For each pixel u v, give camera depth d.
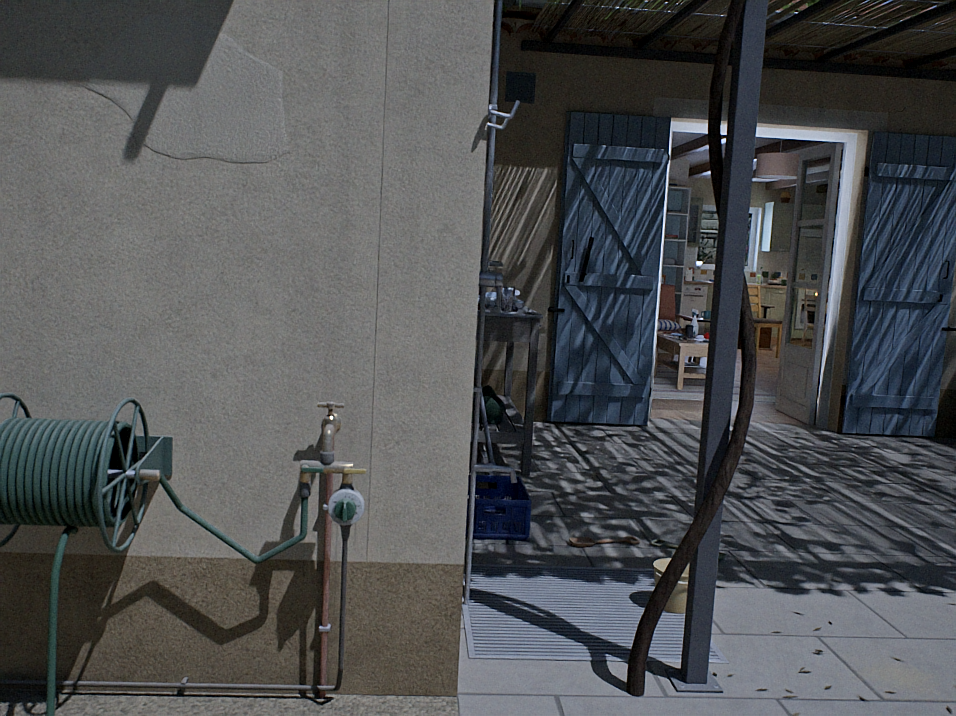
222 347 2.177
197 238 2.140
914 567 3.564
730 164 2.283
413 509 2.263
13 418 1.984
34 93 2.072
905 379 6.343
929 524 4.189
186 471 2.209
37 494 1.885
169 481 2.209
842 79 6.099
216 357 2.179
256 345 2.182
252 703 2.245
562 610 2.933
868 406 6.328
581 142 5.970
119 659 2.256
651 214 6.067
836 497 4.607
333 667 2.299
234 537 2.238
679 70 6.013
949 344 6.394
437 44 2.123
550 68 5.952
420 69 2.127
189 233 2.137
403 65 2.123
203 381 2.184
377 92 2.127
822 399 6.561
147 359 2.168
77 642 2.243
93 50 2.069
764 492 4.626
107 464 1.900
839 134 6.322
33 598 2.221
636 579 3.245
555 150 6.022
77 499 1.893
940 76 6.104
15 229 2.107
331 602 2.277
